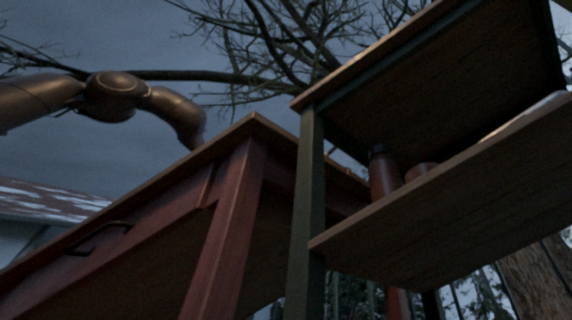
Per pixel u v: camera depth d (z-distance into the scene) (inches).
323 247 18.15
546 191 21.13
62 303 27.90
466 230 22.17
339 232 17.49
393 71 28.72
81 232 29.37
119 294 29.34
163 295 31.58
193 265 29.50
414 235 20.42
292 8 153.23
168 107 42.02
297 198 21.09
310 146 24.11
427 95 32.00
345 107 30.20
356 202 35.95
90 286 27.38
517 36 29.81
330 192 32.39
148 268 27.89
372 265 22.04
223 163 26.47
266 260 32.62
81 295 27.88
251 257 31.39
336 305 52.07
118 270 26.94
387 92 30.29
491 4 26.63
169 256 27.54
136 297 30.46
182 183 27.17
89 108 38.81
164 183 27.82
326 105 27.42
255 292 36.93
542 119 15.12
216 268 18.08
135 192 27.87
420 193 16.91
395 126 33.96
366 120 32.28
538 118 15.04
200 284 17.79
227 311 17.44
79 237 29.73
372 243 19.55
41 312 27.94
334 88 28.30
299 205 20.54
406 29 26.08
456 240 22.96
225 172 25.31
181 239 26.39
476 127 37.97
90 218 29.07
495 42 29.59
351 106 30.31
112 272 26.91
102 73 37.50
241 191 22.24
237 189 22.10
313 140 24.77
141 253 26.24
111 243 26.71
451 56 29.32
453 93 32.82
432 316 27.97
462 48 29.02
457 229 21.62
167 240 25.99
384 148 26.91
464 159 15.87
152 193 28.27
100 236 28.63
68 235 29.22
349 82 27.70
